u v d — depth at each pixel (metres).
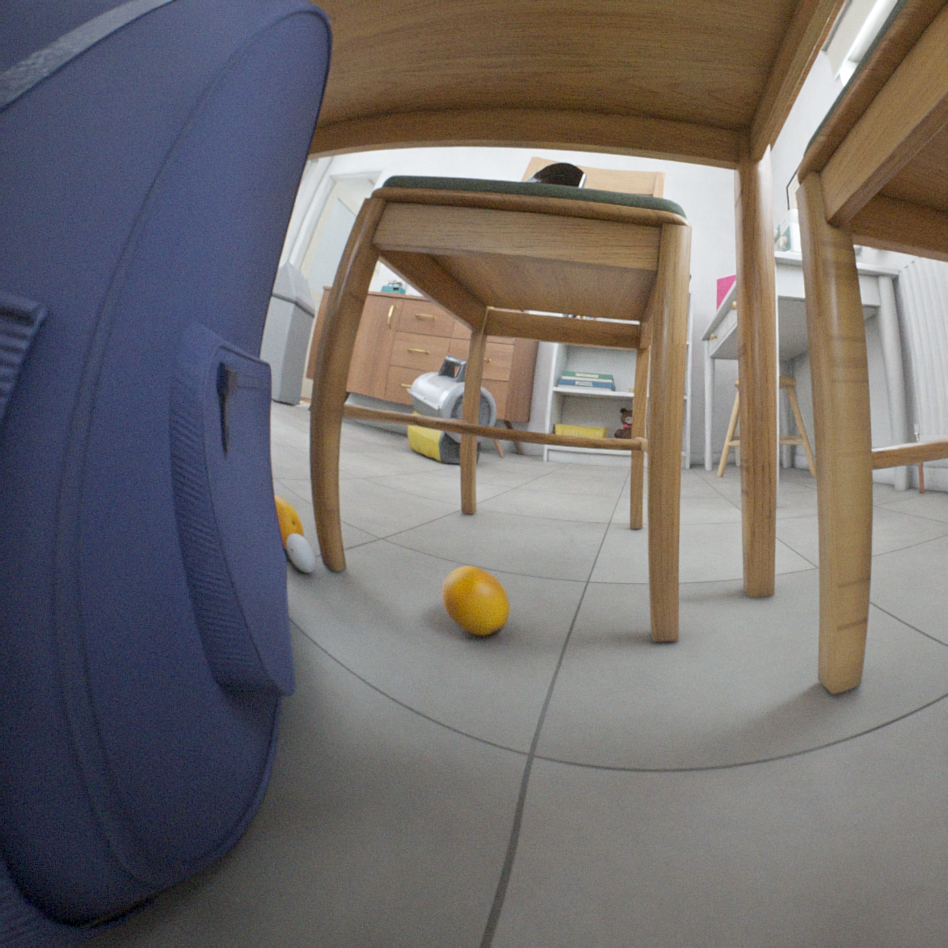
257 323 0.111
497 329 0.655
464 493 0.552
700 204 2.778
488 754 0.052
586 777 0.066
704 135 0.583
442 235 0.315
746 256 0.504
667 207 0.398
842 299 0.270
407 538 0.338
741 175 0.551
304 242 1.768
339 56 0.275
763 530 0.391
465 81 0.436
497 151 2.497
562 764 0.072
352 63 0.306
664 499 0.300
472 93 0.462
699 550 0.540
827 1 0.310
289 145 0.094
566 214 0.366
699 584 0.398
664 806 0.053
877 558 0.458
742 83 0.506
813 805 0.053
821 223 0.290
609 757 0.092
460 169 2.362
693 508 0.876
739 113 0.566
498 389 1.602
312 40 0.057
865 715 0.136
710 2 0.376
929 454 0.255
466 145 0.482
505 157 2.497
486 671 0.144
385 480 0.587
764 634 0.272
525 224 0.349
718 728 0.137
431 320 1.602
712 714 0.152
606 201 0.378
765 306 0.487
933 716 0.114
